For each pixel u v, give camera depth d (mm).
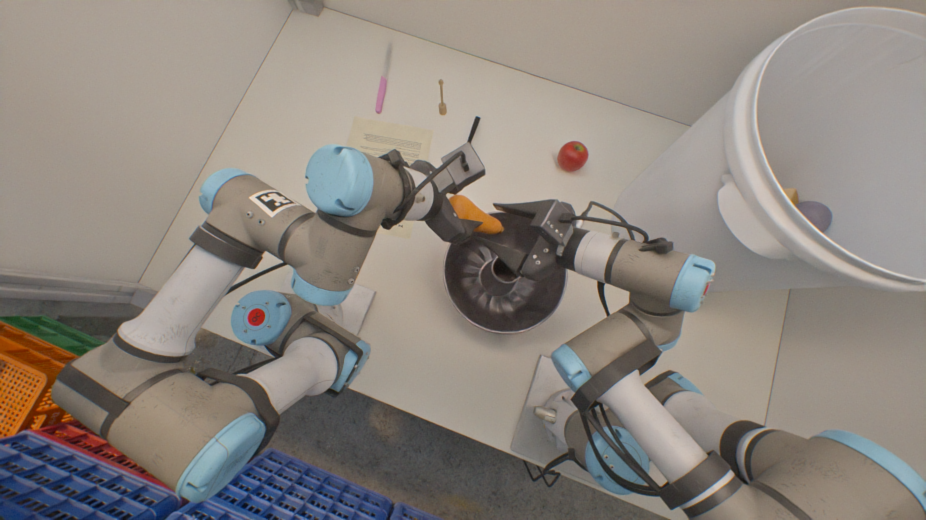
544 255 450
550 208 385
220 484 295
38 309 1499
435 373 700
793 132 575
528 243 716
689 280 328
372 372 701
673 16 593
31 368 1097
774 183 351
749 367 703
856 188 533
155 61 618
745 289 544
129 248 693
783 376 680
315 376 446
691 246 515
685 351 709
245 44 781
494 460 1381
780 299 730
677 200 507
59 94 511
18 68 463
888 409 507
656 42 648
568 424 578
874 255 475
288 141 803
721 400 690
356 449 1389
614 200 774
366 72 839
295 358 434
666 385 514
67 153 545
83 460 1013
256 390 343
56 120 518
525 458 669
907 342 514
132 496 955
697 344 712
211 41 703
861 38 426
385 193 304
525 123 812
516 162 792
